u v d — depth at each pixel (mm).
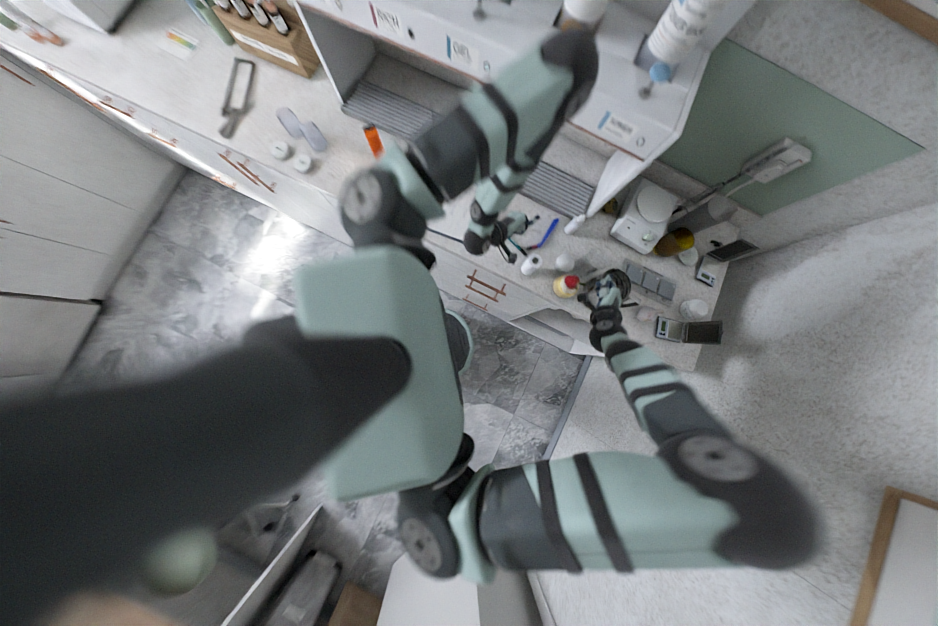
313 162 704
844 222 597
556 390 1564
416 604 1018
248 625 1057
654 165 696
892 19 322
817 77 413
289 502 1430
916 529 354
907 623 329
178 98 707
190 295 1523
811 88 426
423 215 302
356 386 99
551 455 1457
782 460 541
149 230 1551
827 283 599
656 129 419
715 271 711
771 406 604
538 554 186
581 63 220
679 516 144
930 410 393
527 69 228
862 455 440
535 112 236
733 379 717
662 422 211
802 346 596
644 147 457
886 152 450
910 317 454
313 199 895
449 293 1491
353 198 259
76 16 683
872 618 355
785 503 126
